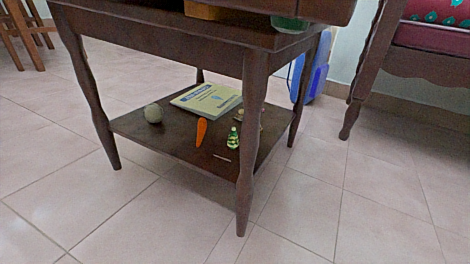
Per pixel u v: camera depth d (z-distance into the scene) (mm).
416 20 847
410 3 822
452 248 622
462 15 764
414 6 818
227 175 512
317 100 1445
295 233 600
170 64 1696
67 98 1063
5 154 711
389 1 727
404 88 1330
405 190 805
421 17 827
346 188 775
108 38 434
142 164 750
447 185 860
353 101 942
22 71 1257
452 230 676
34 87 1115
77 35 489
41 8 2003
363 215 682
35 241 501
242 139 394
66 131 849
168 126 655
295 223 627
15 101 983
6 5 1090
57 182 645
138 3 341
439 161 1000
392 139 1121
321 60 1228
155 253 511
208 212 622
